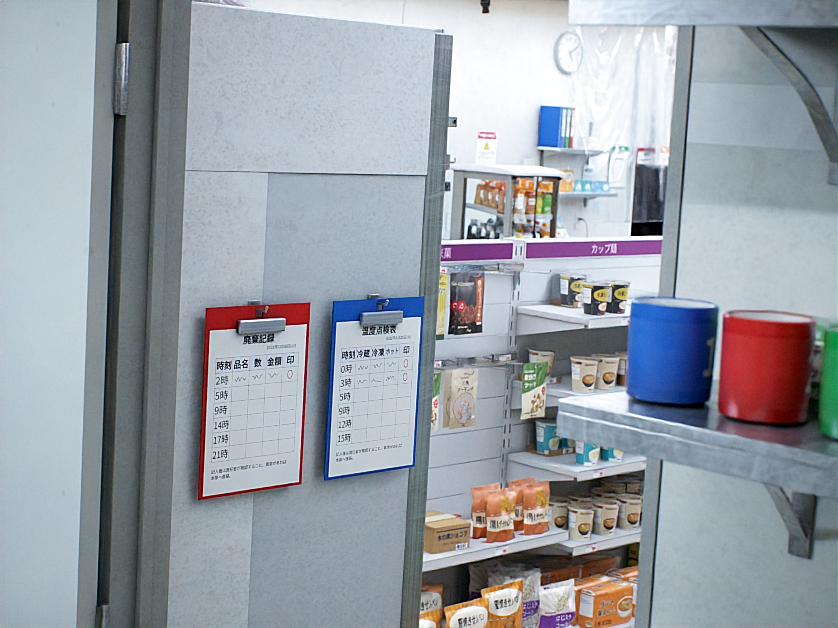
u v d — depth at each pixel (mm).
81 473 2389
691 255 1703
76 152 2354
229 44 2733
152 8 2377
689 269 1706
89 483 2404
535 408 5412
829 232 1591
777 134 1626
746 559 1673
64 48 2355
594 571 5852
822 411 1373
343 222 2966
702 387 1489
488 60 11829
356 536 3085
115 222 2397
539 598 5501
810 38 1596
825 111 1530
